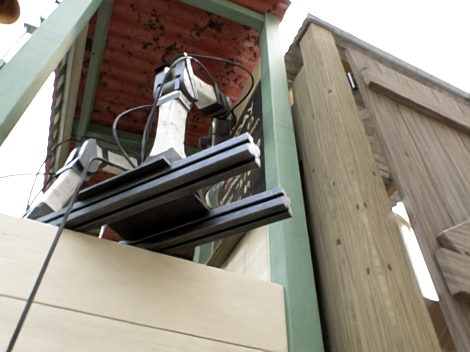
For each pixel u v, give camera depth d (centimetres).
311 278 81.7
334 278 81.0
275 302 75.6
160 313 65.1
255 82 175.1
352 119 104.0
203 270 73.9
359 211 79.7
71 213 69.6
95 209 65.1
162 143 82.9
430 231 79.0
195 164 58.8
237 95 207.2
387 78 122.6
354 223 80.1
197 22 175.7
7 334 54.3
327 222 90.2
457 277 68.7
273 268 86.1
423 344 61.7
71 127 194.6
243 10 168.1
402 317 63.7
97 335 58.9
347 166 89.3
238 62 194.3
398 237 77.6
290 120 120.8
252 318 71.3
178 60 91.1
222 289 72.8
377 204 82.3
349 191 85.4
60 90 170.3
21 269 60.8
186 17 173.8
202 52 187.9
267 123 121.7
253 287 75.9
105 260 67.4
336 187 91.1
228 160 56.3
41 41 97.9
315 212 97.0
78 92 196.4
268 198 65.2
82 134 197.6
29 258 62.4
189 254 184.6
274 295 76.6
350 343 70.4
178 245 71.8
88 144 117.5
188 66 98.2
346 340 71.7
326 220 90.9
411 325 63.3
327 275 83.8
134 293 65.5
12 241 63.1
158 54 186.2
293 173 103.4
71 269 64.0
